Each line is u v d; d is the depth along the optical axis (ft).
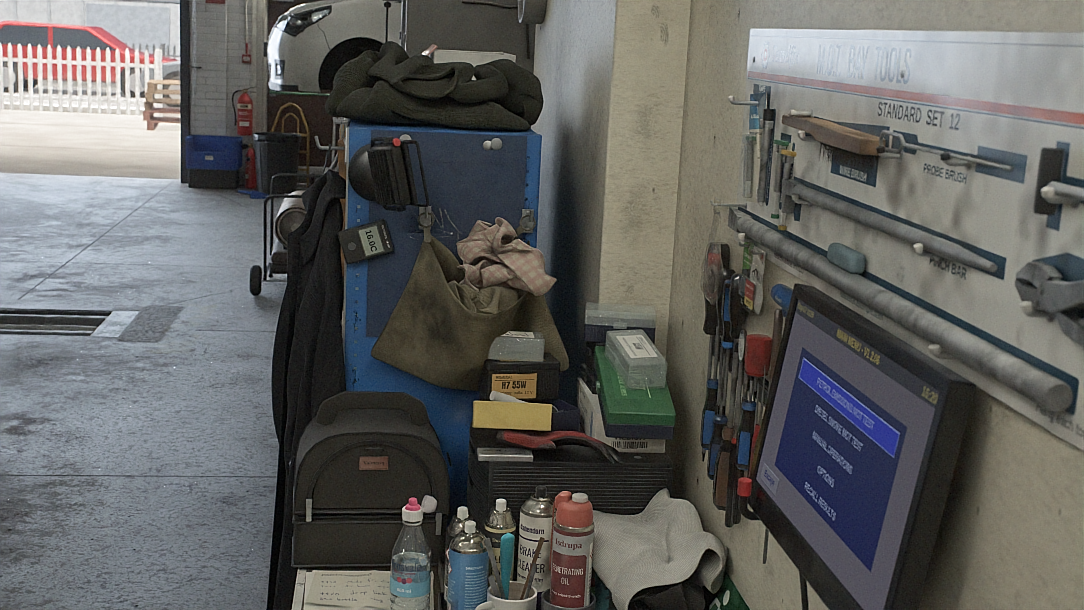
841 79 5.154
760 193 6.082
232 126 47.063
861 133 4.831
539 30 11.531
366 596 7.352
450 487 8.456
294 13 34.749
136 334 24.679
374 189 7.794
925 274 4.325
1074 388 3.396
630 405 7.168
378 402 7.841
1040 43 3.616
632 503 7.325
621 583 6.633
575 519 6.723
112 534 15.225
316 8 34.558
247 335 25.028
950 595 4.178
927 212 4.322
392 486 7.713
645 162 8.032
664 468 7.307
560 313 9.806
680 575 6.586
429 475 7.727
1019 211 3.707
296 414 8.274
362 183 7.926
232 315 26.636
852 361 4.625
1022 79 3.711
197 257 32.792
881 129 4.733
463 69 8.338
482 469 7.294
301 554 7.706
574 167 9.293
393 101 8.091
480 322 7.658
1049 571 3.579
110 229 36.312
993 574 3.896
